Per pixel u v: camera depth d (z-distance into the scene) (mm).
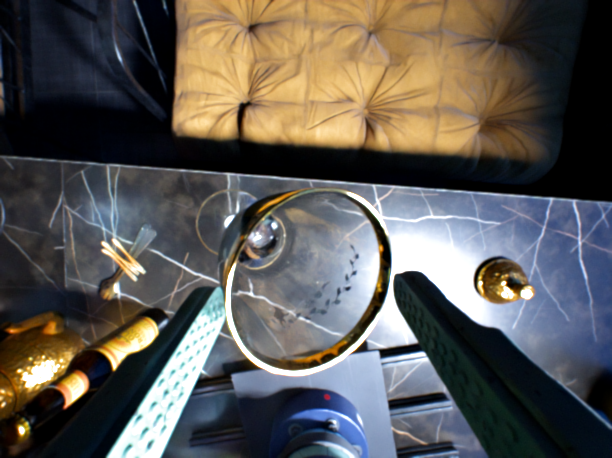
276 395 439
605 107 712
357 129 662
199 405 475
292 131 654
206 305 84
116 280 442
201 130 665
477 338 57
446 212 422
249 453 484
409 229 427
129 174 427
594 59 739
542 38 621
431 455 452
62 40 1104
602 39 716
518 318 440
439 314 68
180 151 736
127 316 458
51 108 1139
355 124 665
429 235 427
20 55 796
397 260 434
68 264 449
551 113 648
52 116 1143
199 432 477
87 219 438
